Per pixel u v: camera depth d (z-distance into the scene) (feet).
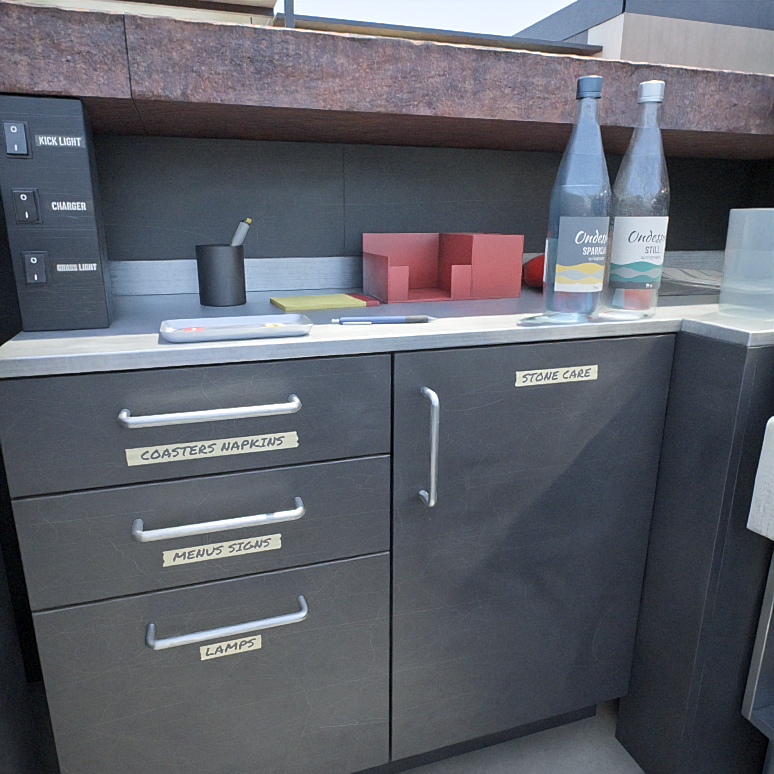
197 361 2.134
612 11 17.752
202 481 2.270
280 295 3.476
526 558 2.860
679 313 2.879
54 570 2.184
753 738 3.176
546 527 2.849
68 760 2.396
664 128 2.985
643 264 2.665
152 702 2.444
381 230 3.835
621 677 3.289
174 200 3.419
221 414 2.097
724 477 2.613
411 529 2.616
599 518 2.938
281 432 2.317
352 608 2.627
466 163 3.894
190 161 3.393
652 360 2.787
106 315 2.435
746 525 2.725
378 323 2.567
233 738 2.610
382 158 3.720
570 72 2.761
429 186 3.858
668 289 3.818
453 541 2.703
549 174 4.095
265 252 3.648
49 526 2.139
